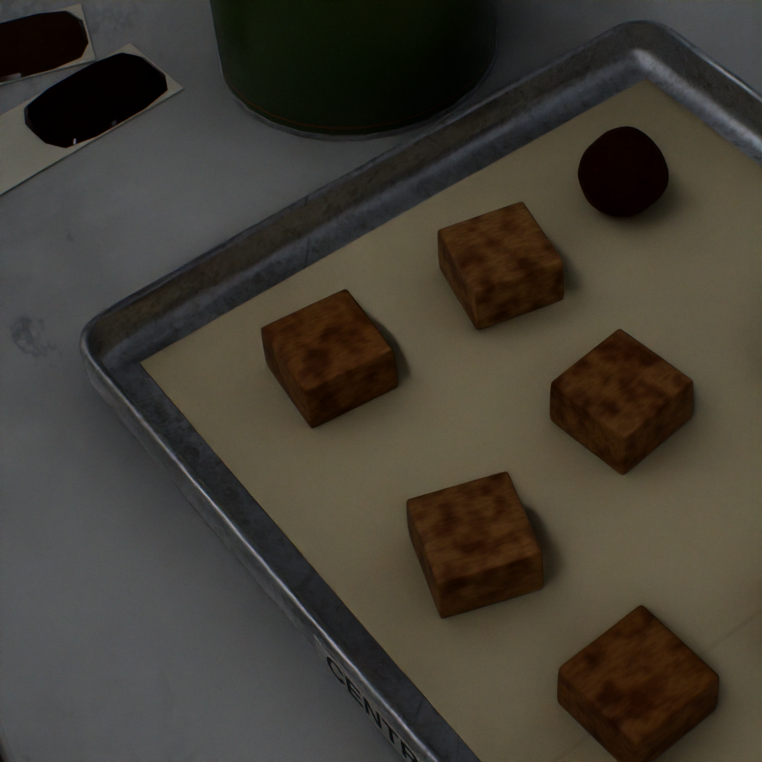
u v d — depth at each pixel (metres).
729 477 0.452
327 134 0.542
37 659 0.430
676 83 0.548
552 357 0.480
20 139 0.549
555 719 0.410
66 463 0.468
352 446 0.463
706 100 0.542
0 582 0.445
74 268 0.513
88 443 0.472
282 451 0.463
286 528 0.447
